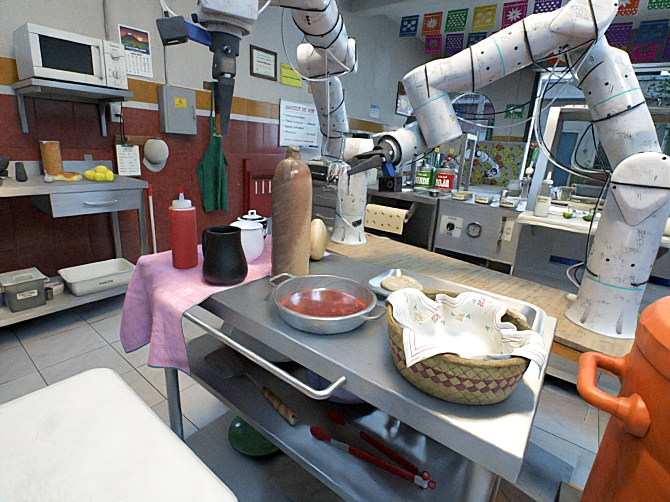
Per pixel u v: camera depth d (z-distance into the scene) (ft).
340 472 2.040
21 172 5.799
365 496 1.904
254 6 1.930
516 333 1.575
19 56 5.798
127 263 7.524
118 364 5.714
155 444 1.586
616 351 2.375
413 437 2.328
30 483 1.355
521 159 17.505
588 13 2.362
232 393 2.625
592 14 2.353
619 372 1.547
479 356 1.449
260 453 3.324
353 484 1.970
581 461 4.416
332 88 3.645
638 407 1.230
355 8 13.396
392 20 15.939
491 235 5.828
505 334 1.599
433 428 1.370
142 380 5.385
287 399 2.604
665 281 5.259
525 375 1.625
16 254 6.846
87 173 6.479
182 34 1.913
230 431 3.545
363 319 1.961
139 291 2.878
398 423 2.442
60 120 6.959
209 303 2.253
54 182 6.061
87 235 7.819
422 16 15.252
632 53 14.206
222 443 3.470
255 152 11.203
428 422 1.379
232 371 2.841
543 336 1.998
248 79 10.408
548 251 5.346
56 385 1.906
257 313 2.051
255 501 2.921
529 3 13.096
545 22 2.500
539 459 3.471
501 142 17.884
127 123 7.986
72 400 1.805
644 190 2.295
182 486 1.401
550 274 5.392
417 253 4.386
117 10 7.338
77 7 6.778
